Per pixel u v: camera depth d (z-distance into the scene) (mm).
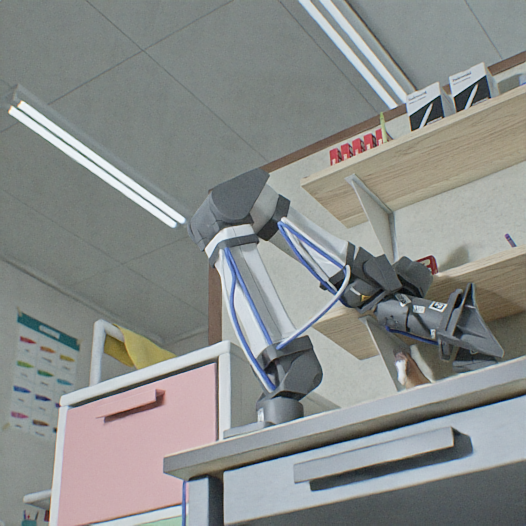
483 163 1728
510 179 1729
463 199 1775
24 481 4497
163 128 4014
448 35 3556
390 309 1339
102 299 5379
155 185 4380
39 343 4916
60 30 3472
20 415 4621
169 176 4329
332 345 1810
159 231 4748
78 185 4369
